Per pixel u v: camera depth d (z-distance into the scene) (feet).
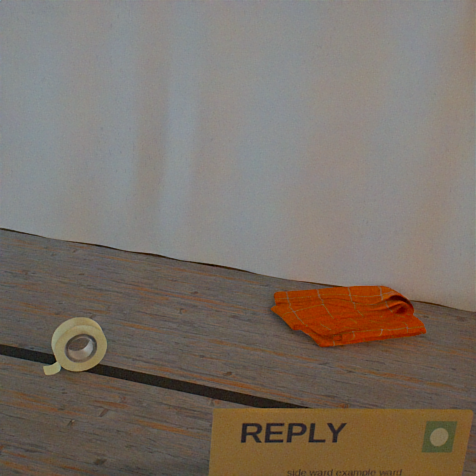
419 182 3.396
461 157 3.331
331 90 3.373
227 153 3.605
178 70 3.536
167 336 3.105
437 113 3.285
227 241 3.753
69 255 3.789
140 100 3.619
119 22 3.535
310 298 3.392
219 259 3.795
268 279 3.686
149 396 2.703
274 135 3.504
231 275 3.699
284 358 3.007
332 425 2.086
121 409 2.620
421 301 3.737
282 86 3.425
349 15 3.258
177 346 3.036
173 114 3.612
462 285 3.491
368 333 3.140
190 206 3.725
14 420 2.529
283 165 3.533
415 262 3.519
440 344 3.206
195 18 3.432
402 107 3.326
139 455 2.403
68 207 3.897
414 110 3.311
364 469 2.148
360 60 3.309
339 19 3.271
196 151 3.627
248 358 2.988
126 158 3.732
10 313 3.199
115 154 3.751
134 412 2.609
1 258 3.701
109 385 2.750
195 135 3.603
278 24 3.350
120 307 3.312
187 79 3.531
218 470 2.098
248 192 3.639
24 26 3.660
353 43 3.291
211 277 3.662
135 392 2.720
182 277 3.640
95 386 2.739
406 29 3.226
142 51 3.540
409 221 3.462
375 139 3.407
